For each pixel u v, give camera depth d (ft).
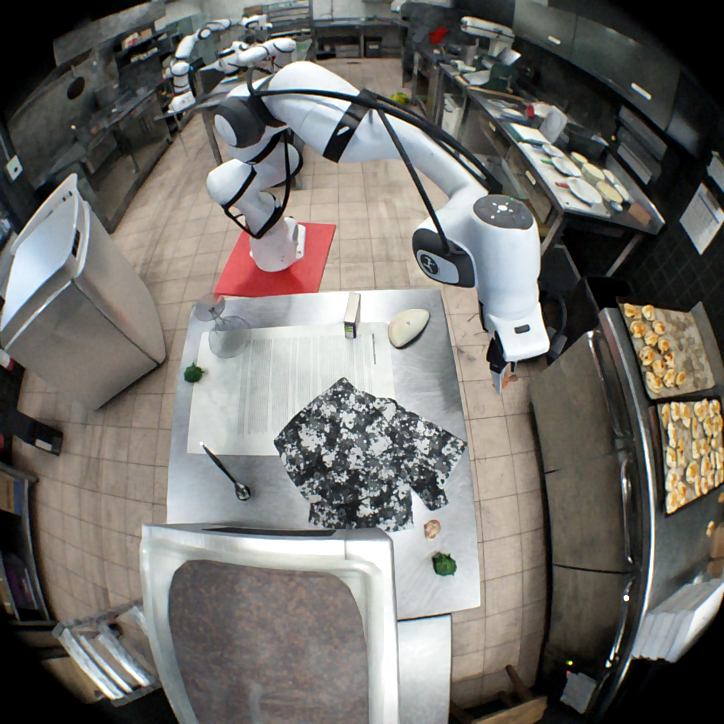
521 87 6.227
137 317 4.873
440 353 2.612
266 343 2.655
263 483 2.178
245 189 2.347
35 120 3.405
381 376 2.529
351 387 2.430
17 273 3.013
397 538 2.015
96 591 3.653
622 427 2.865
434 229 1.285
